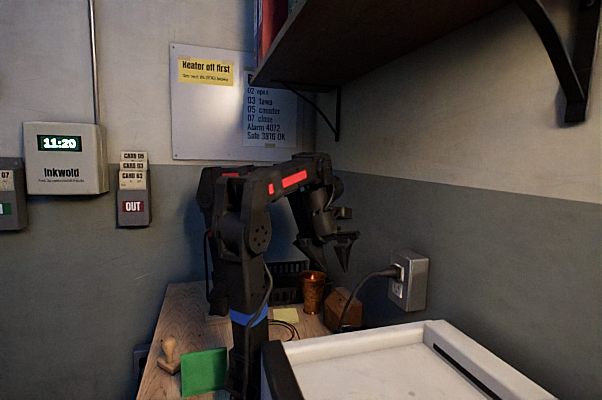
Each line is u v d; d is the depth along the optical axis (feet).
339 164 3.635
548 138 1.421
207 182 2.922
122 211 3.653
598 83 1.239
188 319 3.142
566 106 1.331
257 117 4.123
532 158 1.491
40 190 3.234
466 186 1.870
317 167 2.153
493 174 1.694
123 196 3.635
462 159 1.897
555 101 1.391
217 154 4.039
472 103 1.821
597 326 1.252
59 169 3.259
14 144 3.446
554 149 1.397
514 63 1.572
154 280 4.065
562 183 1.368
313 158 2.111
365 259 3.067
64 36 3.449
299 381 1.523
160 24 3.703
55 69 3.465
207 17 3.839
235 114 4.039
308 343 1.696
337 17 1.789
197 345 2.723
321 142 4.188
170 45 3.719
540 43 1.450
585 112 1.265
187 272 4.174
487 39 1.720
